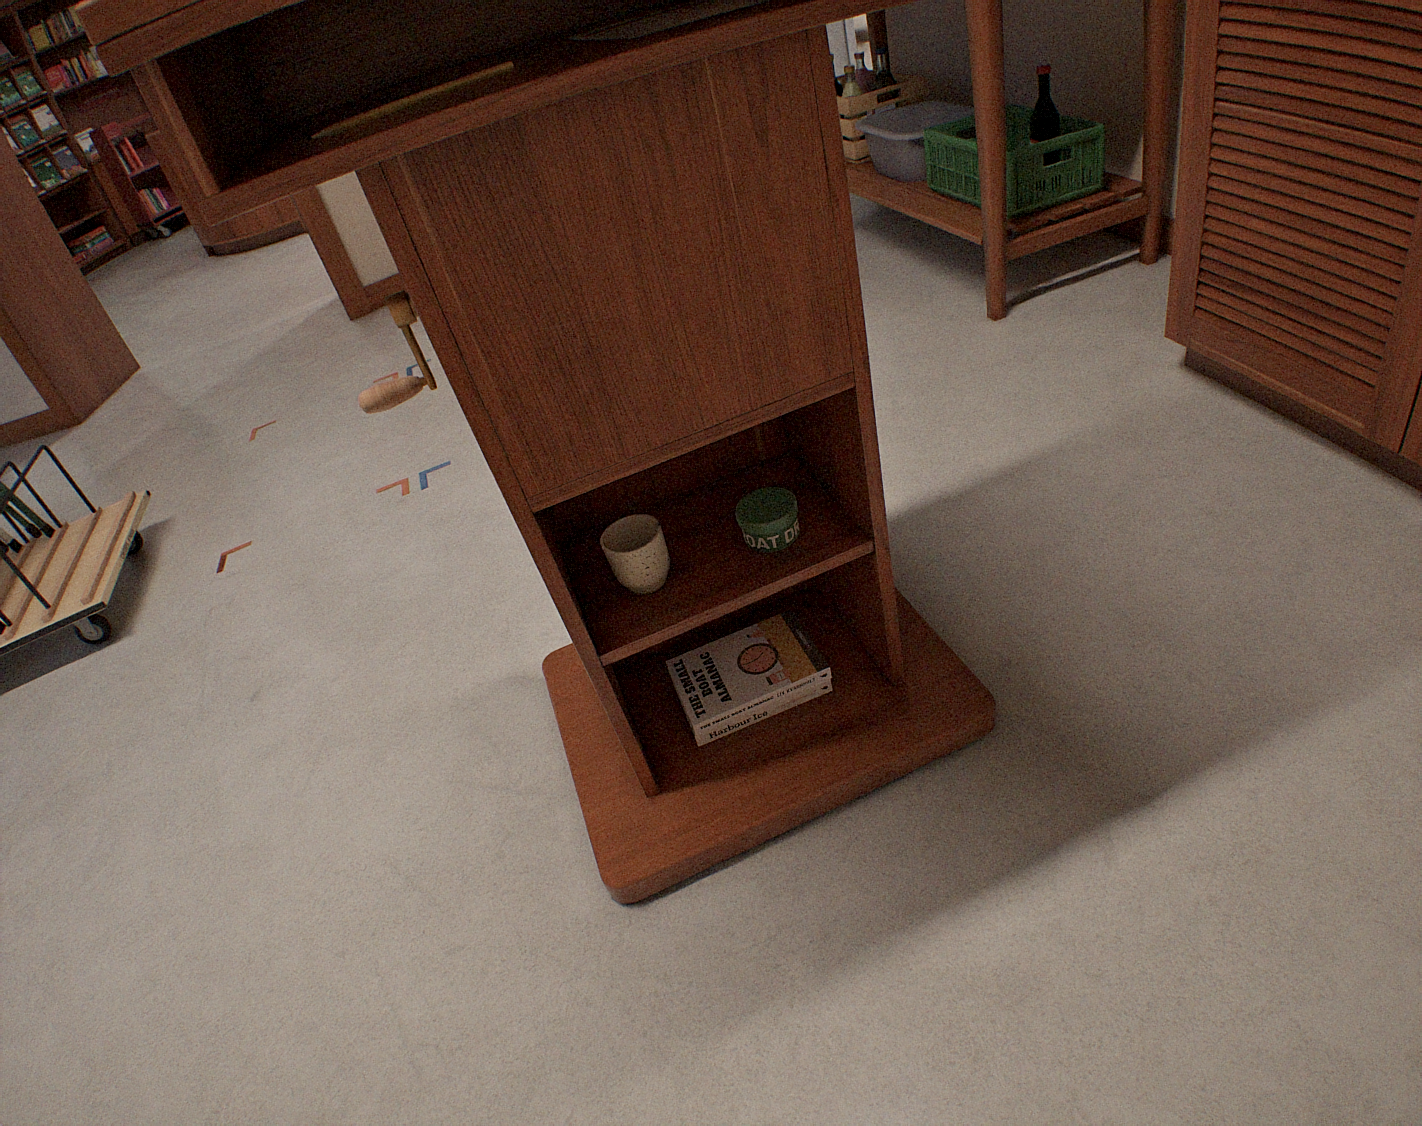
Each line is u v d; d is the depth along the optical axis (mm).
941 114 2500
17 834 1382
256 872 1213
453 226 639
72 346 3129
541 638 1488
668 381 781
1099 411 1652
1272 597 1197
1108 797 1020
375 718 1421
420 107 585
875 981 914
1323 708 1037
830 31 4058
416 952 1059
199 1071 976
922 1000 887
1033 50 2274
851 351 836
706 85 646
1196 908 889
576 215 668
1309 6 1061
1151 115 1872
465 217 638
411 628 1594
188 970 1098
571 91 554
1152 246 2080
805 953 956
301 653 1610
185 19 419
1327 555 1232
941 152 2234
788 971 944
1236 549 1287
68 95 6049
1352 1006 767
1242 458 1450
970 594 1341
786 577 983
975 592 1342
